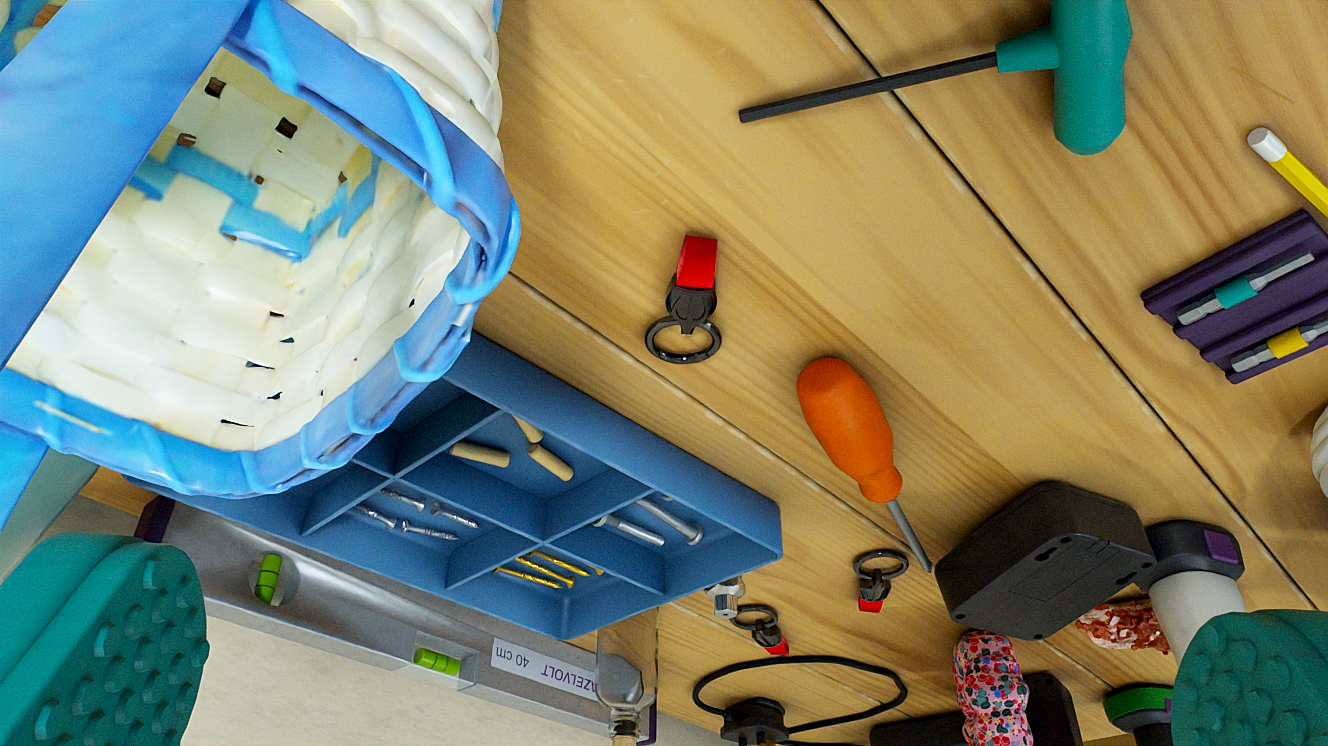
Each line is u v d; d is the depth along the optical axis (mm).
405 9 204
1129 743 900
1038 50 283
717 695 791
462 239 221
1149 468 497
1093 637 634
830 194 349
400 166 178
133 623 85
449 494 480
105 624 82
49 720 74
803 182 344
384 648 584
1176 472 500
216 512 484
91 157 125
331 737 620
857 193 348
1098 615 624
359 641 573
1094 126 300
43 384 282
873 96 314
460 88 205
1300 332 392
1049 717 712
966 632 676
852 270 381
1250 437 472
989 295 391
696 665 736
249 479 291
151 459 291
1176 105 315
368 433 254
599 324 410
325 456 272
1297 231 348
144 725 89
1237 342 399
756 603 641
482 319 408
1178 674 103
